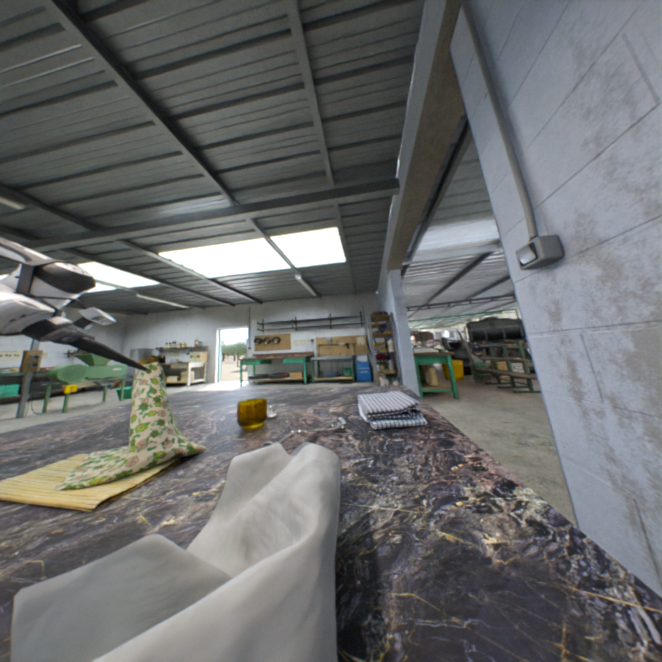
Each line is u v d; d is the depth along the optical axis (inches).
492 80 22.19
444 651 5.02
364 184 71.89
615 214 13.37
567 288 17.01
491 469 12.19
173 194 75.62
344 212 90.69
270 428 20.71
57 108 48.57
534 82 17.84
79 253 110.17
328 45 41.00
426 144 44.68
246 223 94.43
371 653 5.04
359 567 7.05
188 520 9.46
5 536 9.06
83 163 62.13
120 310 226.80
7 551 8.32
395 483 11.35
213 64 42.78
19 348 177.04
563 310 17.57
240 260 130.62
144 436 14.08
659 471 12.67
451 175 72.12
